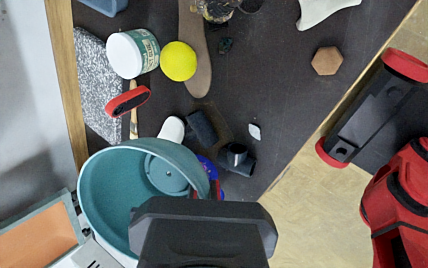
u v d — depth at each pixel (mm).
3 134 636
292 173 1550
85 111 751
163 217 169
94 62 591
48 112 728
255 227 170
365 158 1064
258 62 384
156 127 622
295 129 409
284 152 446
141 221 170
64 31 586
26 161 759
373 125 955
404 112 886
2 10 473
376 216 613
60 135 827
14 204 815
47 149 811
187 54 392
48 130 768
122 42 430
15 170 740
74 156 913
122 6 451
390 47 885
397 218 537
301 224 1739
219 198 216
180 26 423
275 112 414
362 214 688
